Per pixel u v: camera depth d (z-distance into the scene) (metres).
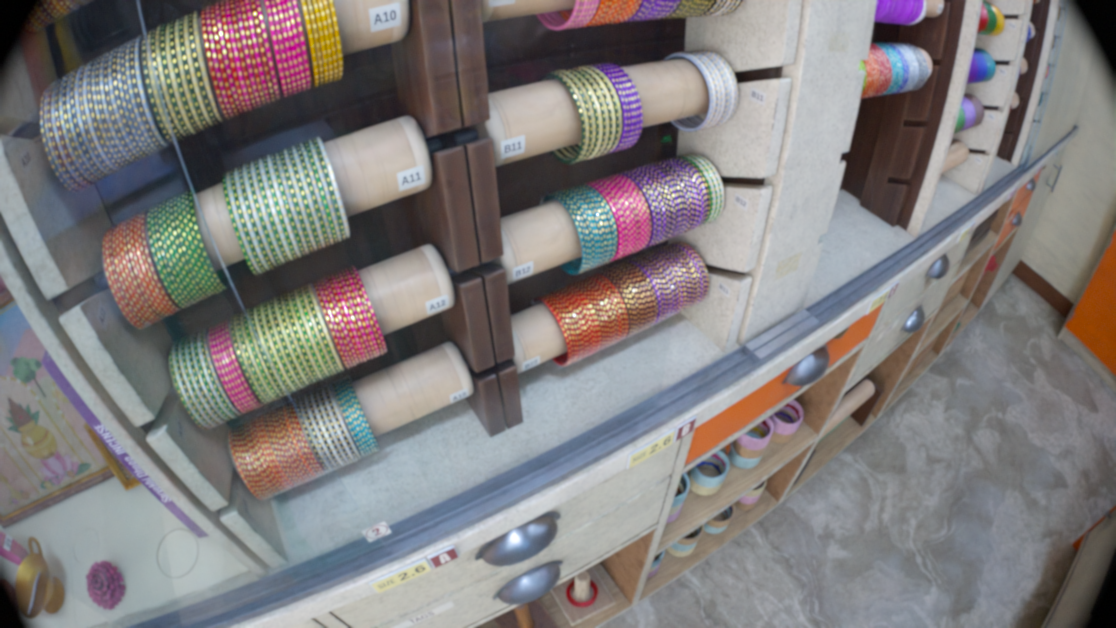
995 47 0.636
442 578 0.532
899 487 1.340
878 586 1.130
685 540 1.107
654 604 1.178
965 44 0.487
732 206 0.455
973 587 1.057
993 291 1.769
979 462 1.353
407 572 0.398
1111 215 1.402
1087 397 1.460
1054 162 1.445
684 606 1.167
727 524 1.184
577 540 0.651
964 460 1.369
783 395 0.739
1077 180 1.531
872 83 0.469
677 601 1.179
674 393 0.511
